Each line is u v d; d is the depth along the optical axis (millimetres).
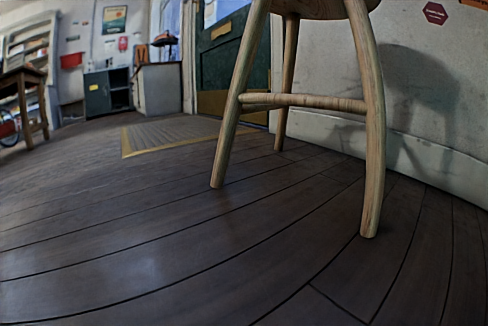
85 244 217
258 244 254
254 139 770
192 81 1508
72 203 315
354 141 564
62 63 2013
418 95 358
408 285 150
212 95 1286
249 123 1028
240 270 210
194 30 1294
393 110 437
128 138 859
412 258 187
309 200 352
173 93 1741
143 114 2069
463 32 167
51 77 1870
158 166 514
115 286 165
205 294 176
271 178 442
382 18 349
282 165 514
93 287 154
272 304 165
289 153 607
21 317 62
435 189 354
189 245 247
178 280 191
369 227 238
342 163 527
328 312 148
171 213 314
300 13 369
